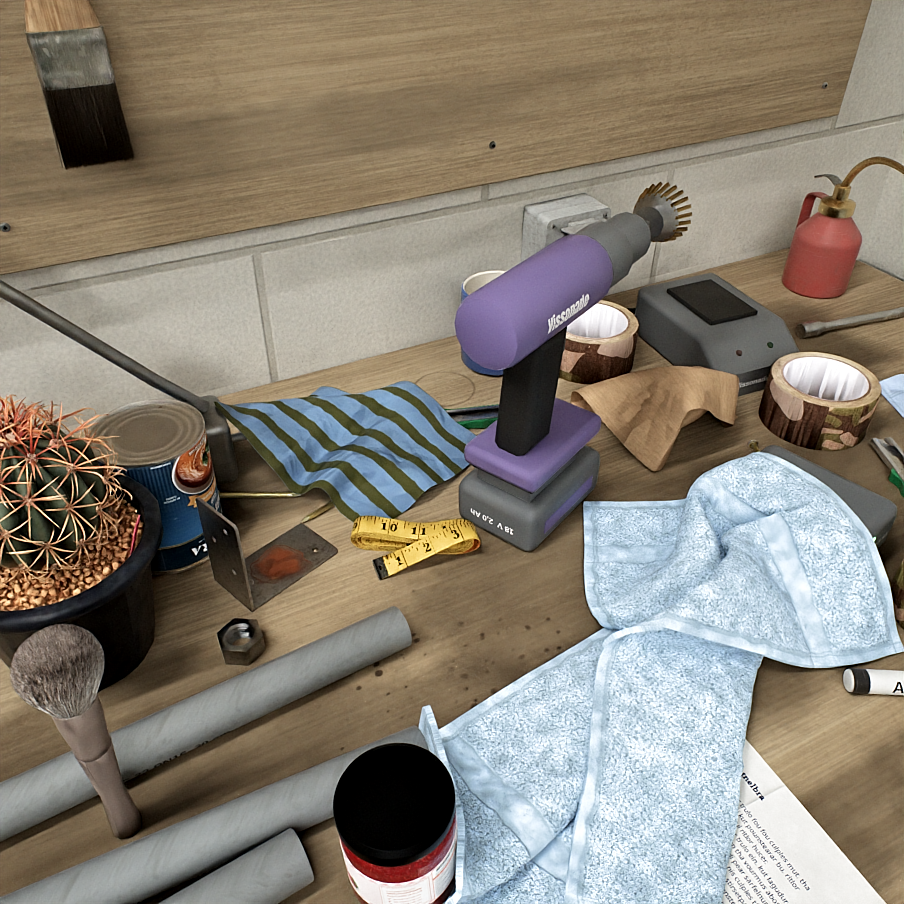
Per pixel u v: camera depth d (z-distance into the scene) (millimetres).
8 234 695
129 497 607
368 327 933
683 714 557
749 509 681
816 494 660
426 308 955
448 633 639
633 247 673
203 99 705
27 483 498
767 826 522
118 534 585
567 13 812
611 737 541
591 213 921
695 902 473
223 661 619
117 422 664
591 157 918
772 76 972
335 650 591
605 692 569
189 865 481
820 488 669
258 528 730
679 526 677
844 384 855
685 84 922
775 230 1152
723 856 496
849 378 847
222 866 502
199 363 862
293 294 867
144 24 656
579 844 501
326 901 487
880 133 1140
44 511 518
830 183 1150
